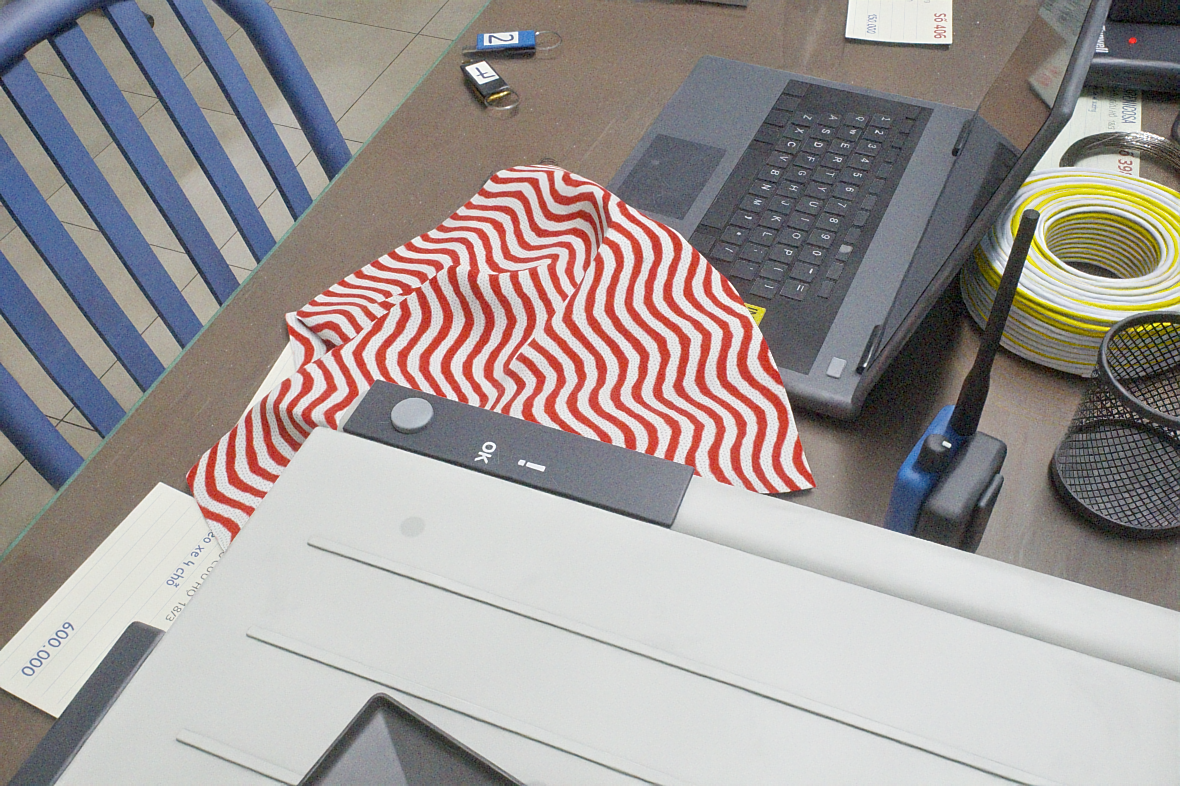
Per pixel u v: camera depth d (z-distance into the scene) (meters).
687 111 0.876
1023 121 0.565
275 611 0.382
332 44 2.455
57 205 2.107
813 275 0.740
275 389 0.680
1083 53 0.508
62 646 0.602
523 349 0.701
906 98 0.874
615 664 0.363
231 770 0.345
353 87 2.337
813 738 0.343
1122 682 0.352
